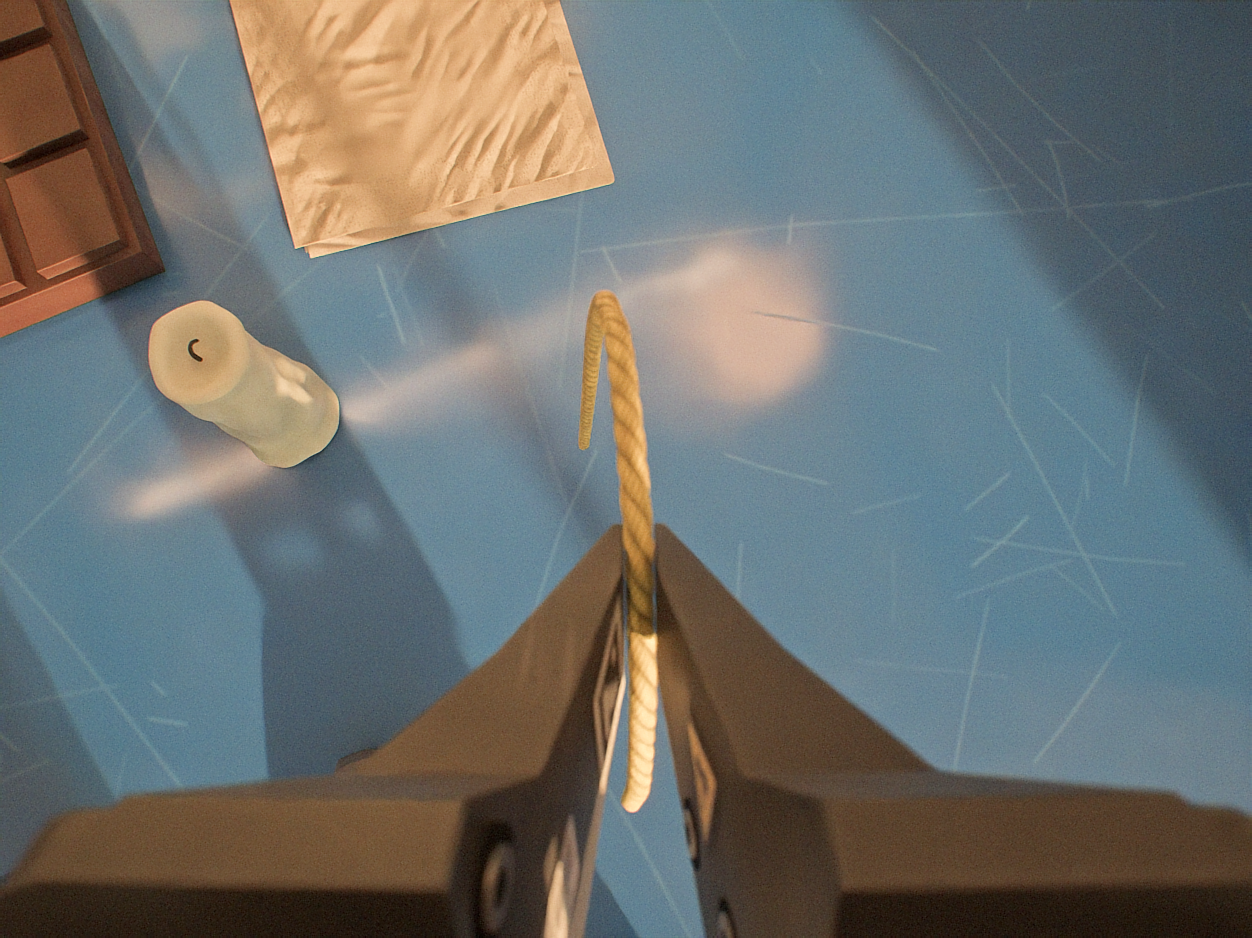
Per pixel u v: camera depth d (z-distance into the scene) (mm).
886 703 458
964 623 467
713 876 88
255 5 499
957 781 60
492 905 55
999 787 55
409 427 467
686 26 515
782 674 85
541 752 74
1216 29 537
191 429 461
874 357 488
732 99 509
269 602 449
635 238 492
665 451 473
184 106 490
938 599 468
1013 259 503
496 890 55
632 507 115
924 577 470
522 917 67
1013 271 501
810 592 465
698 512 469
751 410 479
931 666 462
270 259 478
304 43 496
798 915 57
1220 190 518
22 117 445
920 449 481
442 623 452
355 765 418
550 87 500
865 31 521
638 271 489
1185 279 507
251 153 487
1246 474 490
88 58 491
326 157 486
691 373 481
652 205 495
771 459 475
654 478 470
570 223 491
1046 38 528
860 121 511
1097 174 515
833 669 459
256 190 484
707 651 90
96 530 450
